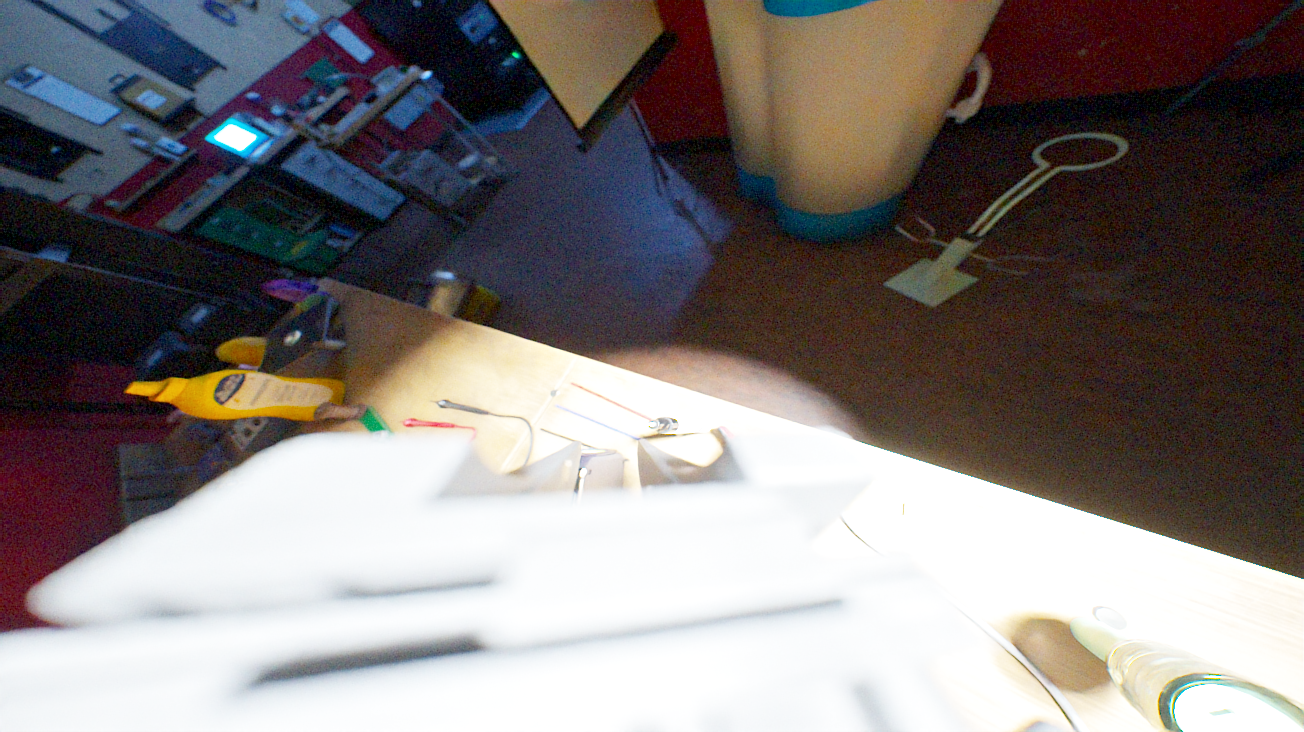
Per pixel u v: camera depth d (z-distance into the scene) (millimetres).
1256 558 636
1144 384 804
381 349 560
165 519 524
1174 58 966
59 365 923
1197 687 121
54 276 946
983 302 1016
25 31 1871
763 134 1143
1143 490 726
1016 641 179
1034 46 1035
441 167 2216
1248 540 648
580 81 1071
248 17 2436
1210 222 908
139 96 2144
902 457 236
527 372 410
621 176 2108
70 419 711
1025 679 172
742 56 926
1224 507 677
